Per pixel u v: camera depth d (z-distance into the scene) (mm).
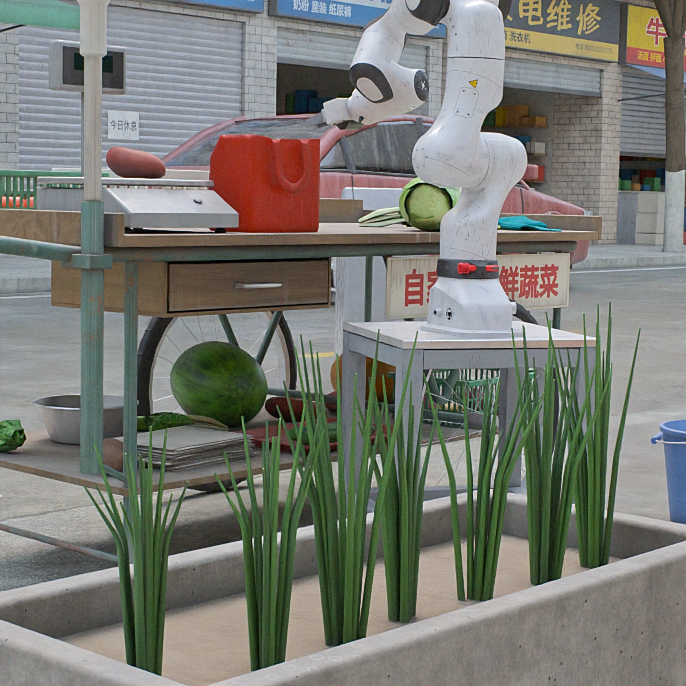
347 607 1505
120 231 2754
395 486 1612
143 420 3461
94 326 2752
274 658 1425
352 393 3090
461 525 2014
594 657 1612
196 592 1670
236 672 1435
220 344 3687
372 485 4290
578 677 1592
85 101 2721
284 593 1439
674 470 3807
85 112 2723
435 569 1844
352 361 3083
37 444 3387
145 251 2885
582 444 1774
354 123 3455
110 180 2890
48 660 1315
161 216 2880
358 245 3331
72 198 2943
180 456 3101
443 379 3424
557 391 3709
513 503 2034
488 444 1702
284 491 4180
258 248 3105
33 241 2702
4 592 1515
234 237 2964
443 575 1816
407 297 3453
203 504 3986
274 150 3105
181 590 1653
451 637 1424
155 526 1352
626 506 4066
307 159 3178
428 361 2759
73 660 1301
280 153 3115
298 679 1275
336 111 3423
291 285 3230
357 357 3085
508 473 1696
